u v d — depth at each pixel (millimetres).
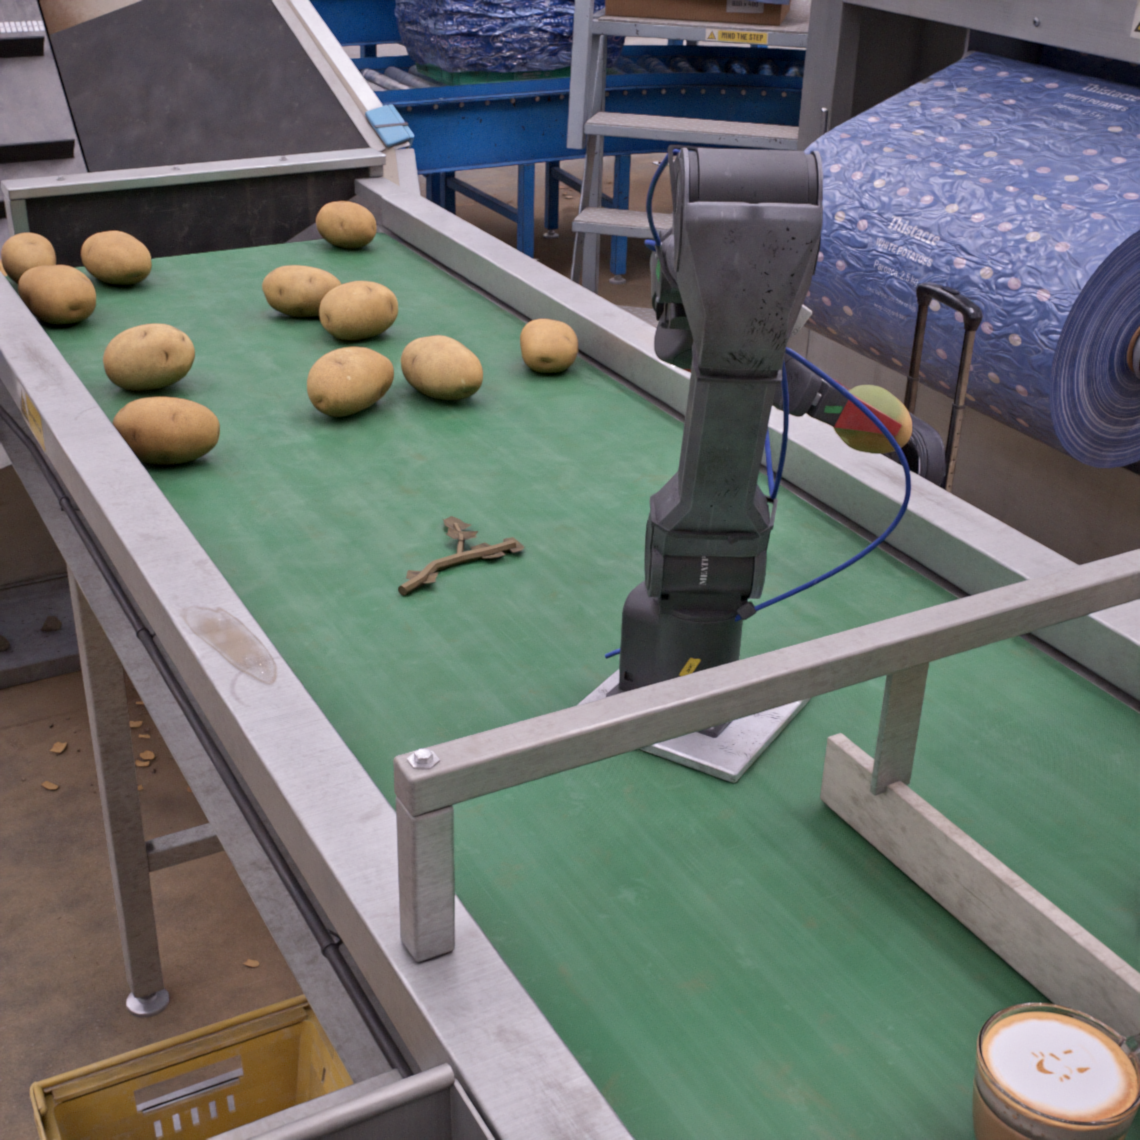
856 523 1452
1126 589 1006
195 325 1922
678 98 4733
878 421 983
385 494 1491
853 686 1198
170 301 2005
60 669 2721
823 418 1232
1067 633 1234
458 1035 789
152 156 2876
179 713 1378
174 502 1462
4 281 1899
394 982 836
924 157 2674
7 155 2821
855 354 3402
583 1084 761
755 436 968
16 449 1893
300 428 1633
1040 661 1239
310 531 1414
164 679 1323
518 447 1603
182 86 2898
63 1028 1974
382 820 948
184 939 2130
